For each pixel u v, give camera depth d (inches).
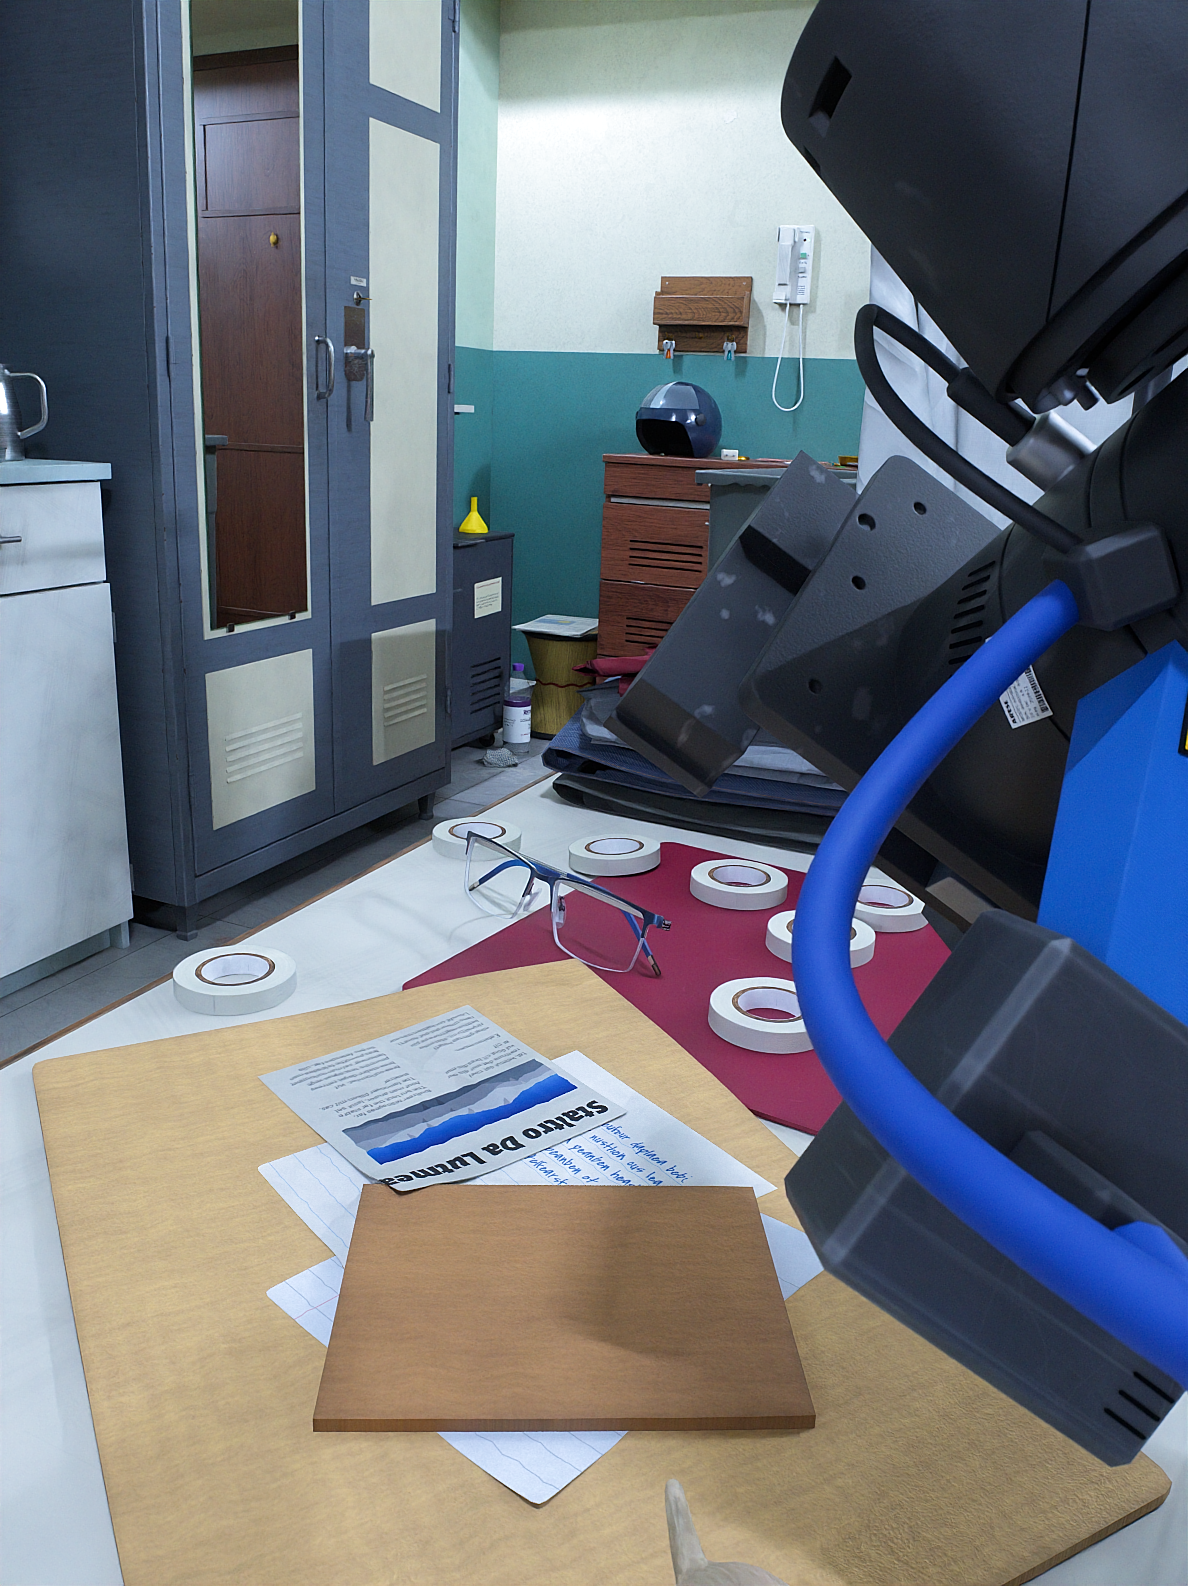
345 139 89.02
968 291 6.72
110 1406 10.80
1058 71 5.95
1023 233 6.27
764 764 26.02
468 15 136.40
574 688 148.75
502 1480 10.24
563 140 142.97
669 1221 13.52
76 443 80.51
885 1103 4.55
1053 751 7.78
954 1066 4.91
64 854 80.29
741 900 22.77
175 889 86.80
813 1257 13.28
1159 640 6.81
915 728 6.31
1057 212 6.12
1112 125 5.89
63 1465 10.31
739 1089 16.69
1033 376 6.88
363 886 23.42
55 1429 10.68
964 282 6.71
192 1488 10.01
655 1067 16.90
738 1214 13.71
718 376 142.50
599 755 28.34
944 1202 4.24
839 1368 11.69
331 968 19.96
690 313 139.72
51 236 77.22
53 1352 11.57
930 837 8.67
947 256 6.71
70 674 78.42
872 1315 12.43
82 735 80.14
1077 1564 9.79
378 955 20.51
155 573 80.41
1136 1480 10.45
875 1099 4.60
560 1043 17.45
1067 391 6.92
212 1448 10.43
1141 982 5.02
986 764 8.25
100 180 74.60
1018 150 6.13
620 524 137.33
